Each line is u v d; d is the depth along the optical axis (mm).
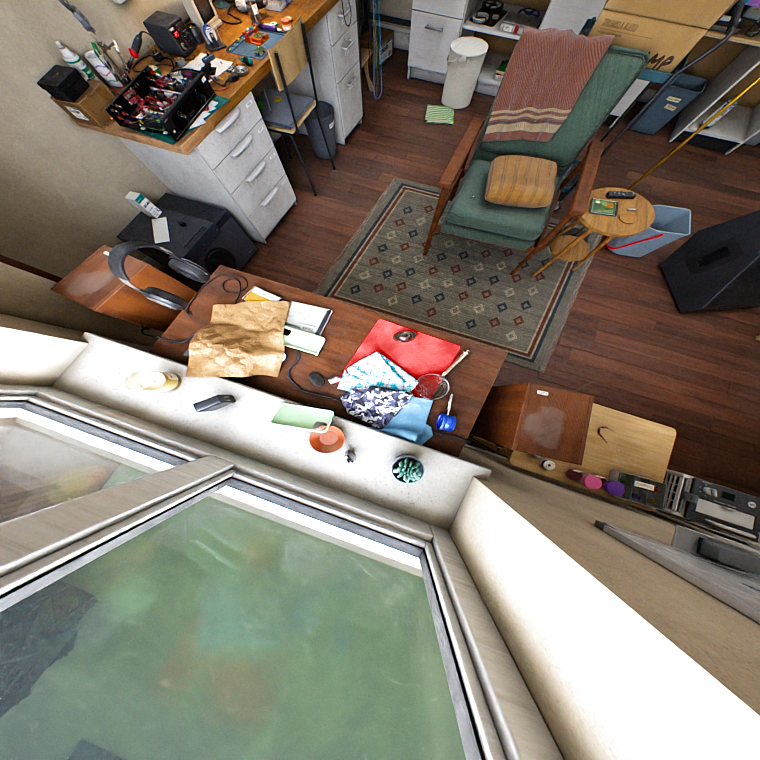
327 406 668
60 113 1055
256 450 585
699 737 152
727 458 1442
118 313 735
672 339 1614
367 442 589
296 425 568
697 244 1524
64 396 584
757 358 1584
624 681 193
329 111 1749
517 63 1058
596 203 1222
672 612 228
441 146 2001
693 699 161
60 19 950
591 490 947
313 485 549
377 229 1807
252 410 607
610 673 202
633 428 1001
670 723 164
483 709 226
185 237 1329
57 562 234
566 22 1631
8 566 208
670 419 1494
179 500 375
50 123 1046
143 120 996
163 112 1032
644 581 281
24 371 563
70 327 822
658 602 239
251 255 1731
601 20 1008
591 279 1717
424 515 553
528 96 1137
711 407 1511
